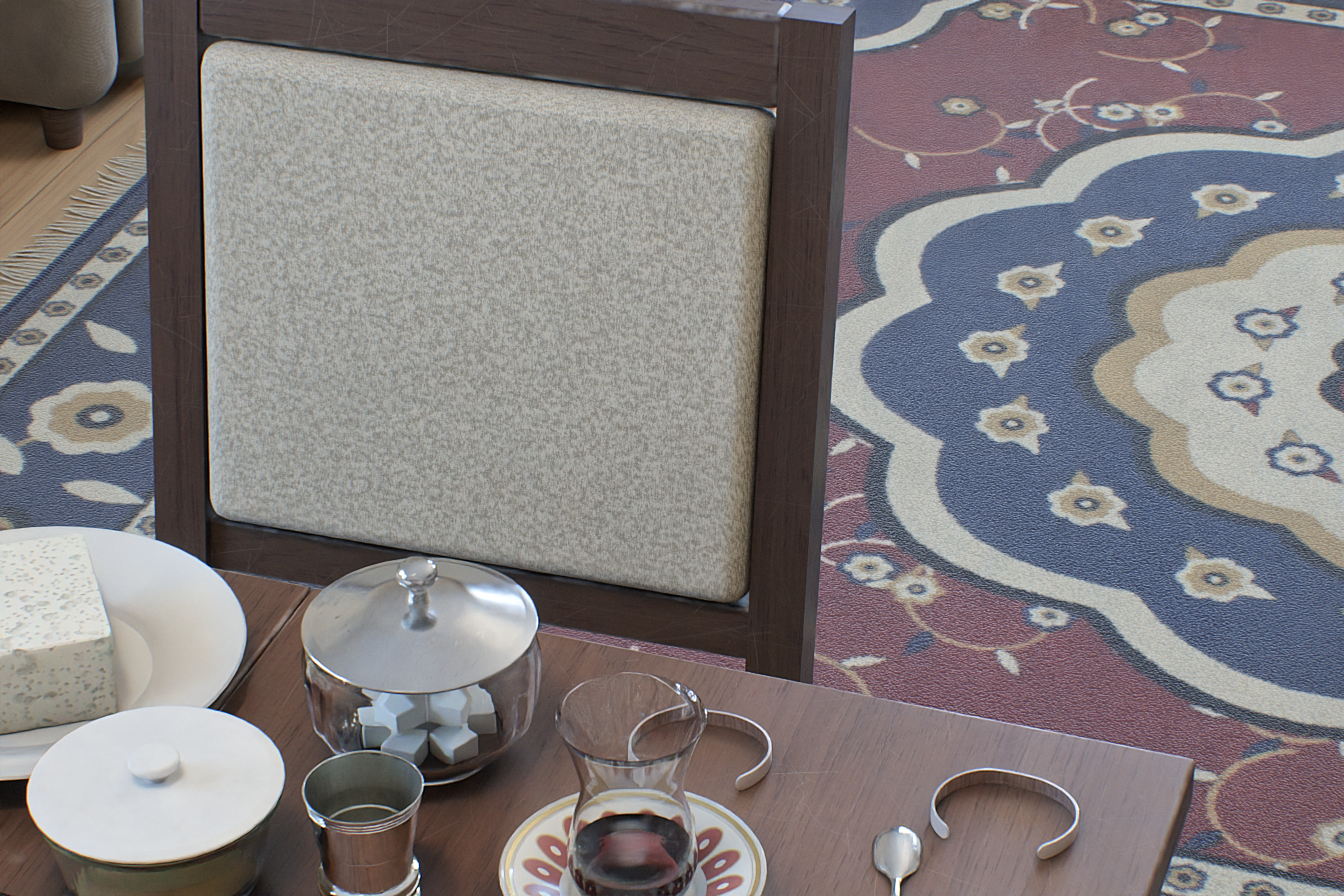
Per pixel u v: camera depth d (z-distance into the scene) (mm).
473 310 1841
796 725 1518
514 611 1474
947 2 4014
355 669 1439
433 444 1882
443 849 1442
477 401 1863
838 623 2911
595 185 1791
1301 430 3182
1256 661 2861
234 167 1849
